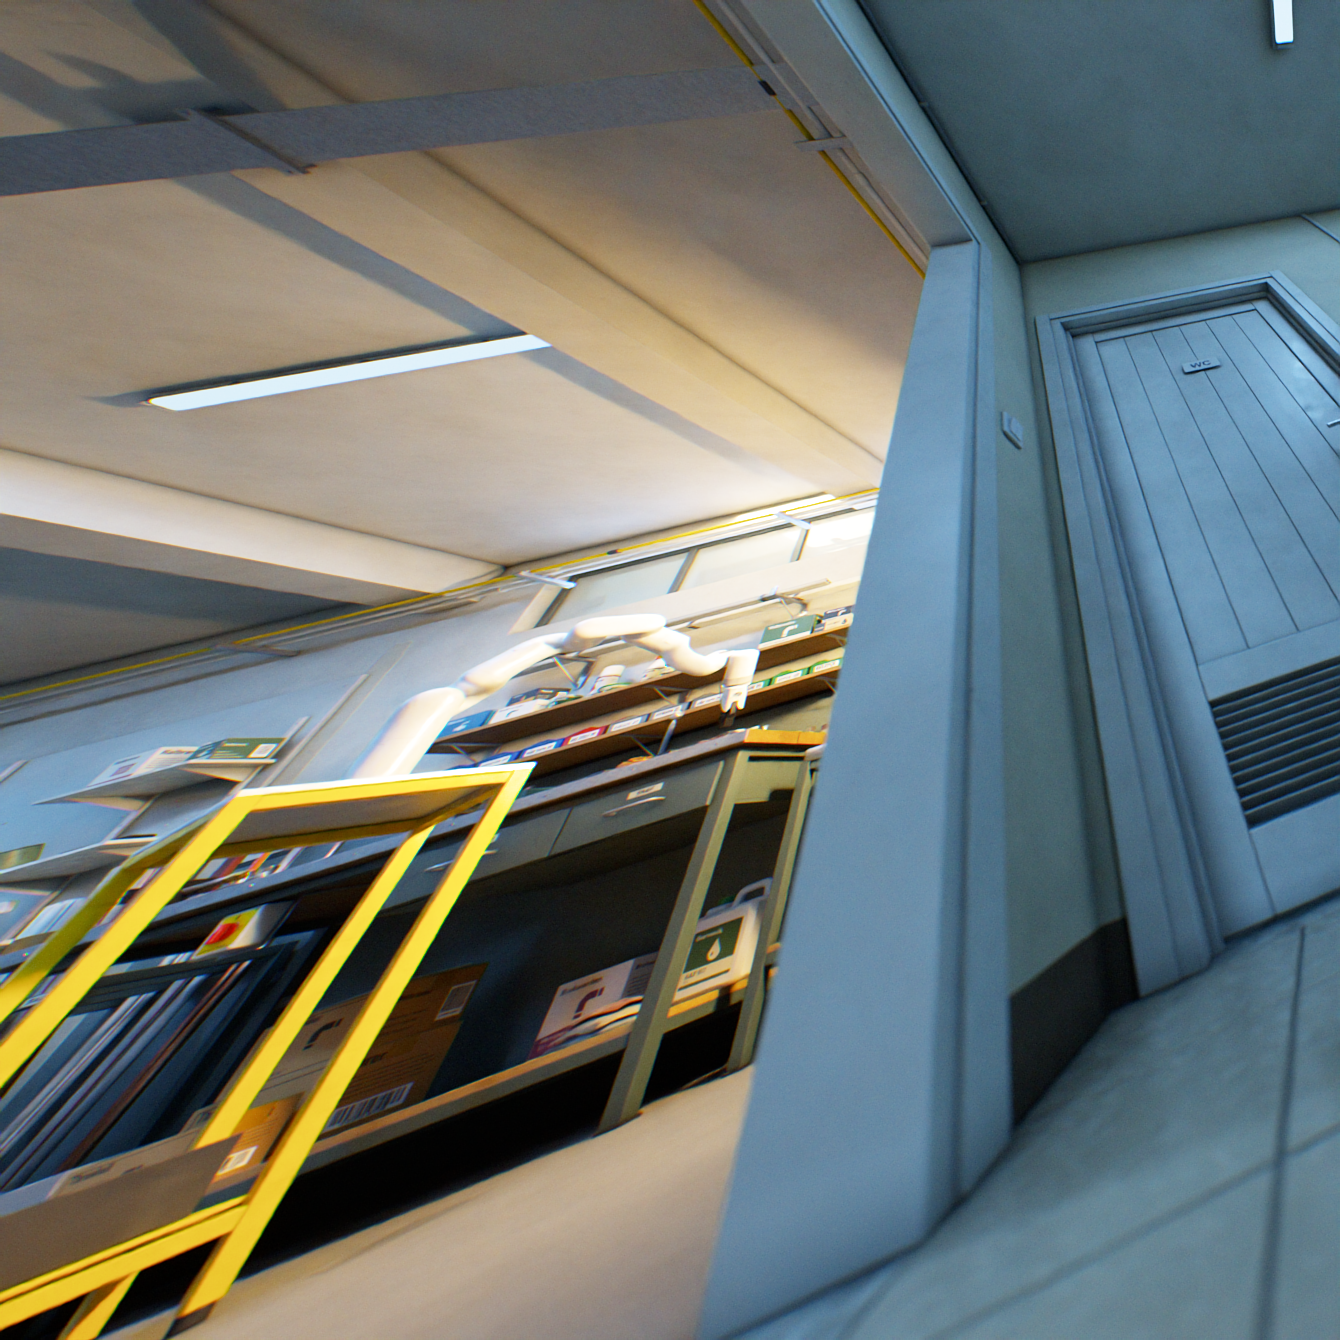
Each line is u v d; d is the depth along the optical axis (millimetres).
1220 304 2041
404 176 1422
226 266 1557
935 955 414
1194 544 1206
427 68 1373
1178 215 2371
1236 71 1968
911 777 509
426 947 1069
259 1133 1132
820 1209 329
